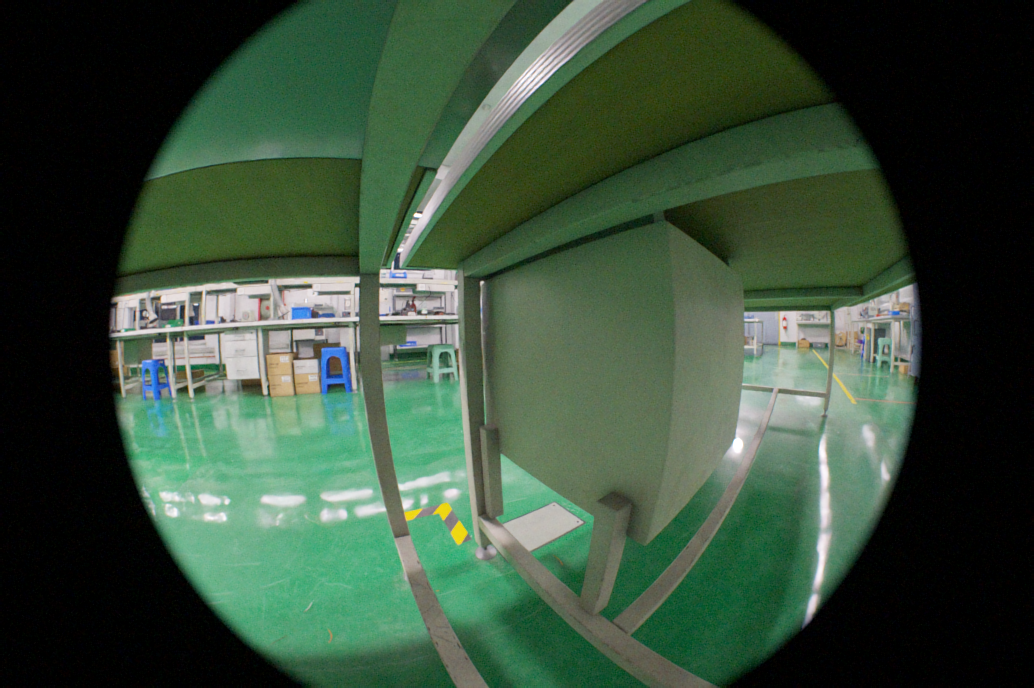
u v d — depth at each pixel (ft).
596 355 1.050
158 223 0.322
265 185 0.502
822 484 1.566
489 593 1.476
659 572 1.473
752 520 1.661
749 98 0.257
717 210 0.824
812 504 1.388
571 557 1.857
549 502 2.775
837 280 1.354
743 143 0.351
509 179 0.767
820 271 1.257
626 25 0.192
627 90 0.355
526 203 0.951
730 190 0.482
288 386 7.072
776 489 1.945
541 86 0.365
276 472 2.680
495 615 1.256
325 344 10.129
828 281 1.475
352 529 2.021
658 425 0.806
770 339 21.277
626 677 0.621
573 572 1.670
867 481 1.041
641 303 0.857
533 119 0.480
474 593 1.468
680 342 0.785
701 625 0.825
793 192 0.511
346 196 0.728
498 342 1.752
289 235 0.911
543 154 0.627
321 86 0.265
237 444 3.095
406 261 1.644
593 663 0.784
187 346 4.538
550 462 1.327
